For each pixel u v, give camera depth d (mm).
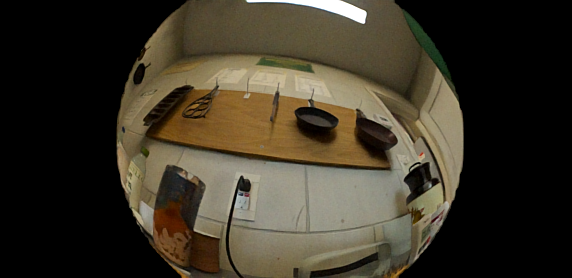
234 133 421
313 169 401
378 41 1055
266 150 398
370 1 636
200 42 1100
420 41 51
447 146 612
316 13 942
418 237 72
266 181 351
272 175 366
